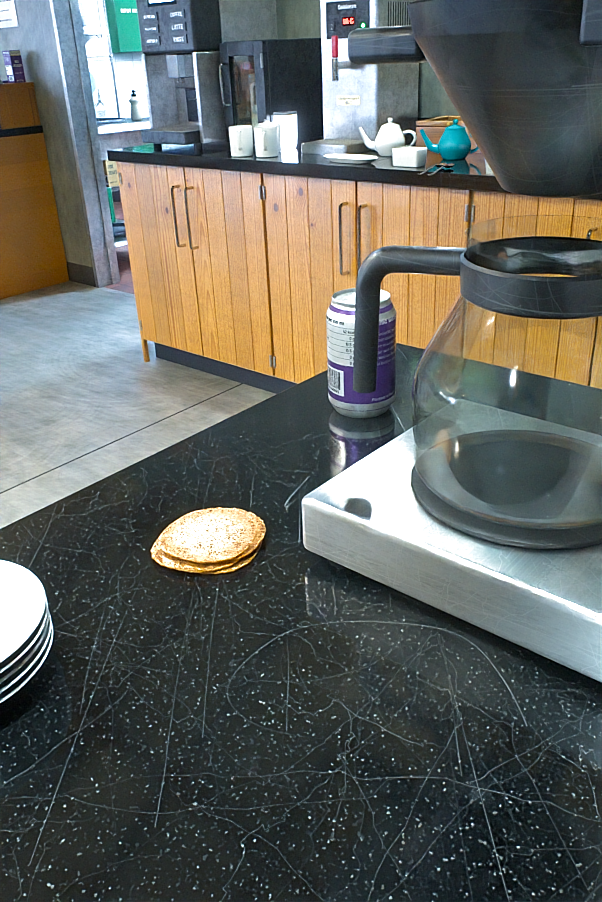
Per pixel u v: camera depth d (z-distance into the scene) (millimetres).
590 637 413
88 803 377
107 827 365
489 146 415
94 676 455
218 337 3103
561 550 459
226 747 404
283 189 2604
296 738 408
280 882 337
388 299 716
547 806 365
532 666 447
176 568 538
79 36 4145
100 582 536
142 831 363
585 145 386
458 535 477
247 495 633
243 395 3109
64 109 4255
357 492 529
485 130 407
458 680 440
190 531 570
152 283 3250
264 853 350
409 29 450
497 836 353
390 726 412
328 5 2598
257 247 2781
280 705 429
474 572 450
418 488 522
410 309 2448
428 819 362
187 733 414
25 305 4392
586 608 412
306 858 347
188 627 490
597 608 411
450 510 496
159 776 390
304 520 532
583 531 469
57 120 4331
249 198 2719
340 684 441
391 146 2506
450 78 398
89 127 4318
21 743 412
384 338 718
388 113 2678
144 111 7578
